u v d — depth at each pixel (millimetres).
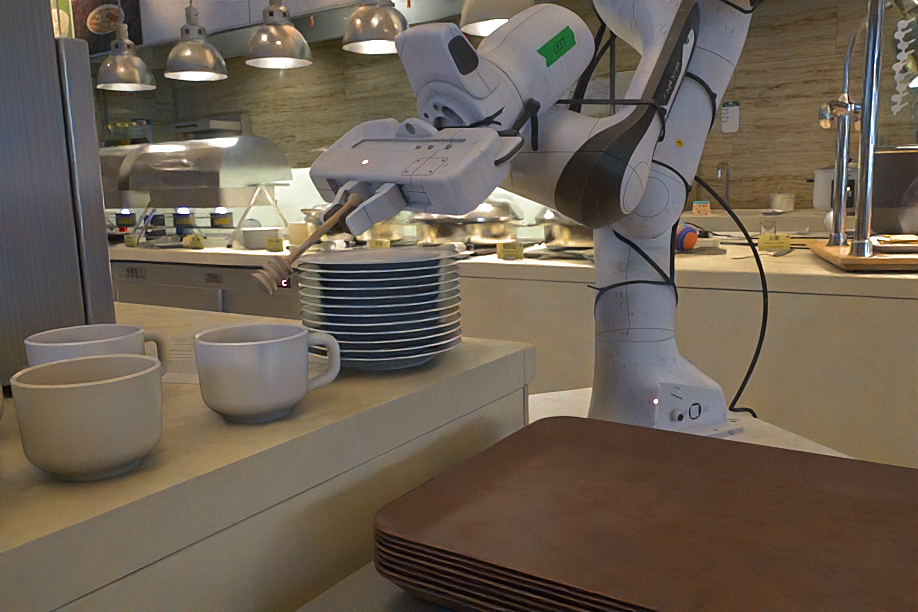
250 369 544
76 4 4379
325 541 561
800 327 1849
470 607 458
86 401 438
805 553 482
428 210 598
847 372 1806
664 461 646
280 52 3053
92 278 704
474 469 607
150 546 439
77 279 692
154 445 479
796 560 473
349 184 645
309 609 498
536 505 565
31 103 649
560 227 2355
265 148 3320
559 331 2211
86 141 691
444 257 703
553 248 2409
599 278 1057
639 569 468
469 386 712
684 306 1998
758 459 618
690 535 510
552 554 490
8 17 629
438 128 677
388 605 500
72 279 688
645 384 1027
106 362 512
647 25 755
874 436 1795
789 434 1067
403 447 633
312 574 552
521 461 647
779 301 1866
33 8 645
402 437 631
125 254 3319
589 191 700
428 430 661
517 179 752
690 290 1983
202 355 552
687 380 1051
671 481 603
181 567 457
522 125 666
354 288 675
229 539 486
